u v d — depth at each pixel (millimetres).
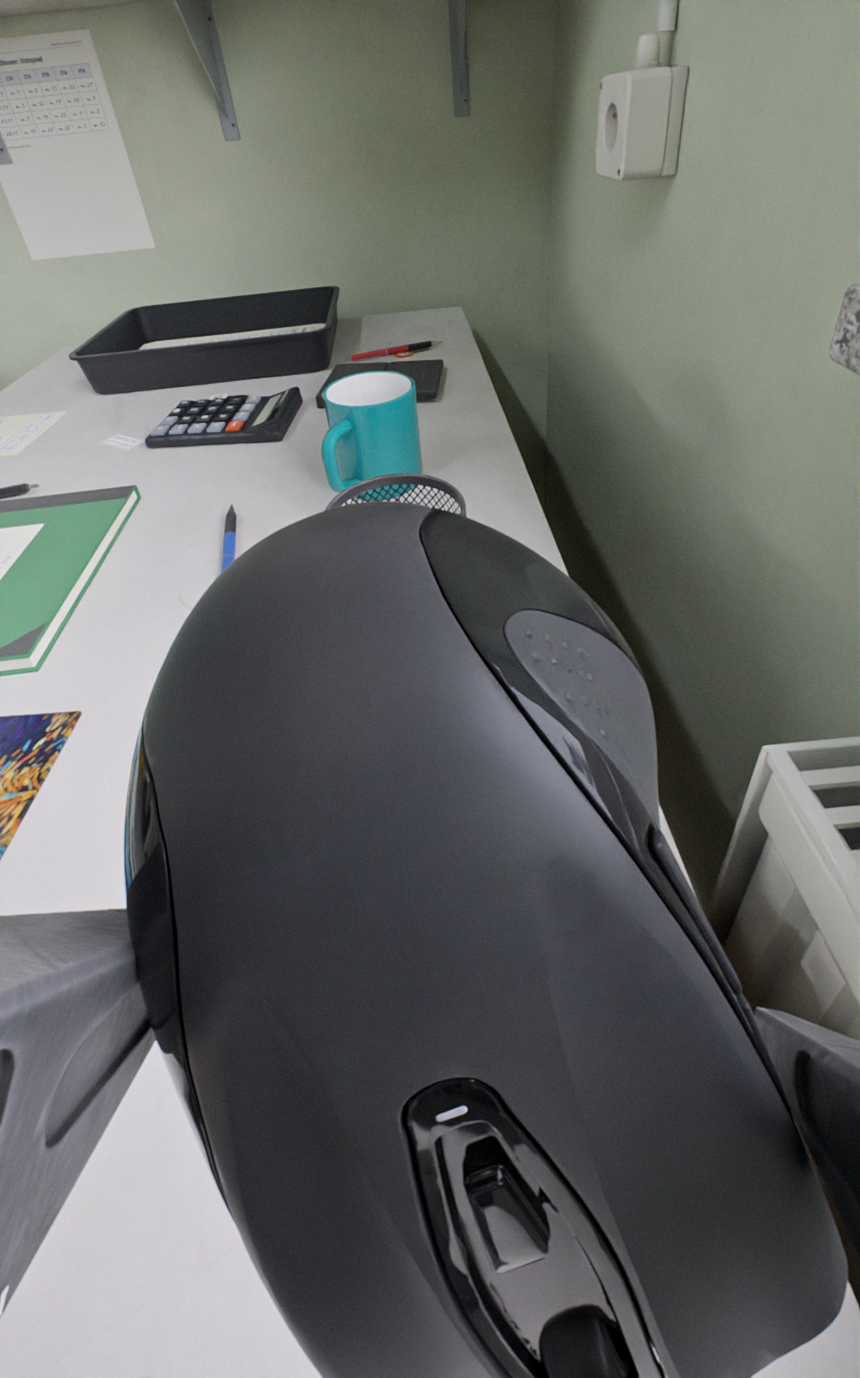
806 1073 66
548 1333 59
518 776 55
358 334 958
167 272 1043
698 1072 57
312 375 818
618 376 770
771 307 432
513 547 79
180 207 991
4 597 438
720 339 507
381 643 61
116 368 797
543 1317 59
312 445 638
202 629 70
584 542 1024
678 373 594
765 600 479
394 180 985
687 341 568
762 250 436
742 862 307
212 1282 177
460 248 1045
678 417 605
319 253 1038
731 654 544
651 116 529
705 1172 57
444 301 1091
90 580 468
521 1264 55
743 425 485
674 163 550
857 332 284
